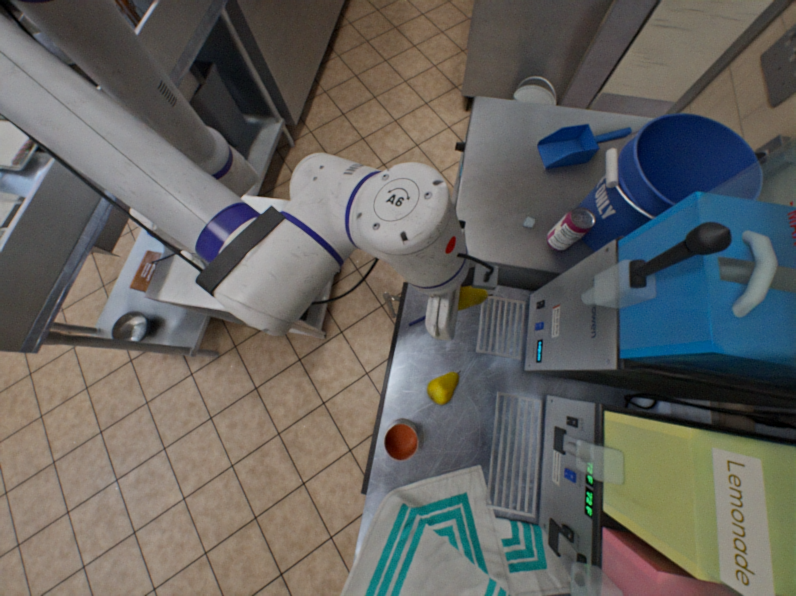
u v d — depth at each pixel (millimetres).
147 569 1367
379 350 1631
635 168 514
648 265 293
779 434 465
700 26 1308
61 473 1498
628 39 1418
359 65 2261
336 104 2154
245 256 294
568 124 827
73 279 868
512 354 705
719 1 1213
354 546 1372
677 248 256
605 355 407
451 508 628
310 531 1394
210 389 1598
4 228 854
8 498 1470
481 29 1583
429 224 244
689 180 617
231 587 1338
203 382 1610
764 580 184
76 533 1417
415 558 610
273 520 1412
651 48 1431
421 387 713
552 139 793
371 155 2011
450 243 286
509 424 660
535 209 752
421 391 710
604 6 1385
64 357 1675
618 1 1289
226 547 1385
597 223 649
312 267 312
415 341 745
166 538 1402
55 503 1458
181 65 1082
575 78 1647
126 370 1642
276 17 1555
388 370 774
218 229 288
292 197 357
